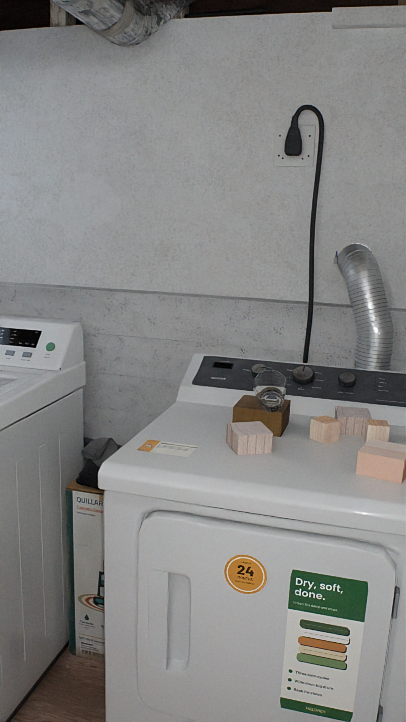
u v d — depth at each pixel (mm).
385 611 1192
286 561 1228
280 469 1316
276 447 1445
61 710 1827
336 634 1229
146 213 2109
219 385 1792
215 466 1321
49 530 1887
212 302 2022
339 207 1935
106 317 2135
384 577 1179
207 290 2104
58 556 1962
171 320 2073
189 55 1966
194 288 2115
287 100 1913
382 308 1792
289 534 1229
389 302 1951
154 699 1385
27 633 1805
